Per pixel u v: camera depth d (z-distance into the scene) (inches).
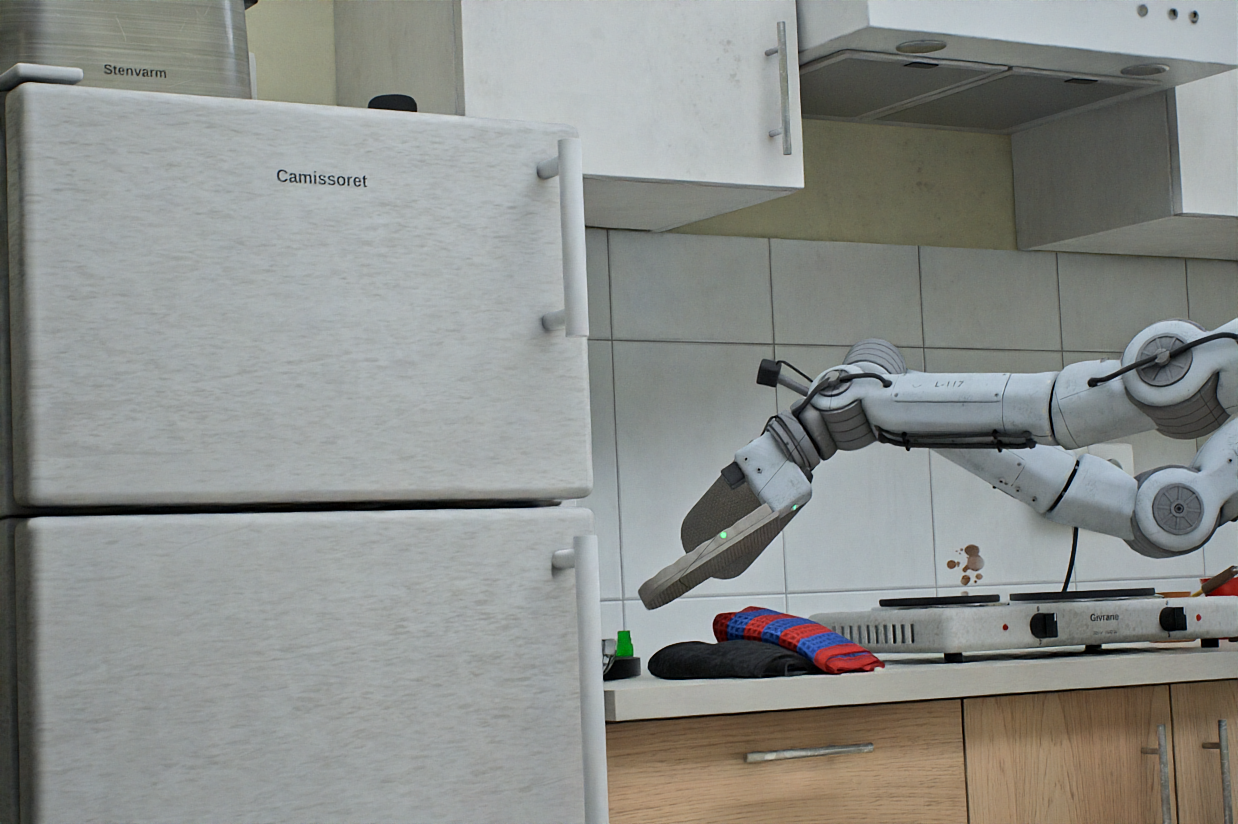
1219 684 109.50
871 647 111.66
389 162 87.10
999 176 135.07
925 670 99.55
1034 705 103.86
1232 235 132.58
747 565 109.68
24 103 80.43
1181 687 108.30
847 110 125.32
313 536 84.23
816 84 118.67
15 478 80.40
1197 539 105.39
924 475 130.10
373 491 85.61
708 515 109.97
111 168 81.68
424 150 87.88
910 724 100.35
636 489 120.67
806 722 97.67
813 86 119.10
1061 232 131.96
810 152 128.47
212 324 83.03
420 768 85.51
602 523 119.47
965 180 133.78
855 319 128.68
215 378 82.90
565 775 88.49
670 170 108.10
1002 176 135.18
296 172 85.18
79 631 79.63
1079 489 105.64
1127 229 128.67
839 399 100.99
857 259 129.12
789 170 111.48
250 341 83.69
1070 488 105.65
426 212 87.69
